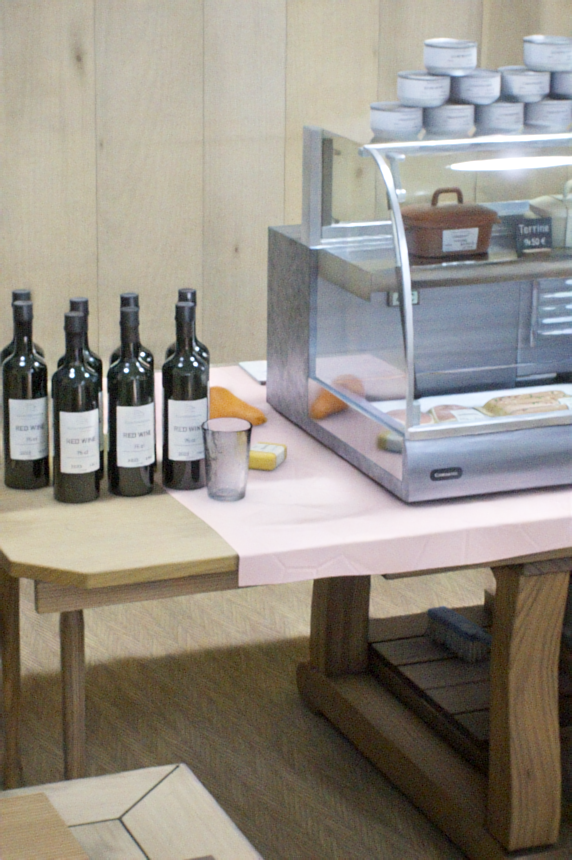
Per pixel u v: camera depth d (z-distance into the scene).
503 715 3.690
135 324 3.477
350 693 4.350
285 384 3.938
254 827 4.012
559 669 4.339
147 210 5.747
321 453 3.772
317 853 3.919
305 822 4.034
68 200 5.661
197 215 5.803
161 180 5.739
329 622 4.393
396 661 4.361
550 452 3.567
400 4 5.856
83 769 3.665
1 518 3.428
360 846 3.946
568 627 4.319
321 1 5.771
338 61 5.834
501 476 3.541
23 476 3.557
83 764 3.663
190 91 5.703
